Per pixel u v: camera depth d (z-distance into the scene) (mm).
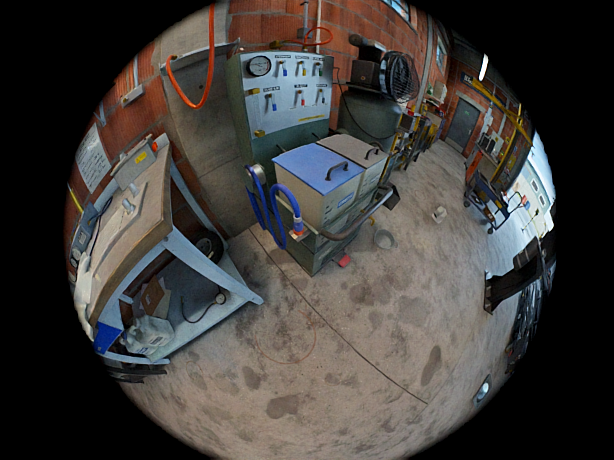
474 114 1812
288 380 622
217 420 298
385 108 569
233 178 829
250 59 225
